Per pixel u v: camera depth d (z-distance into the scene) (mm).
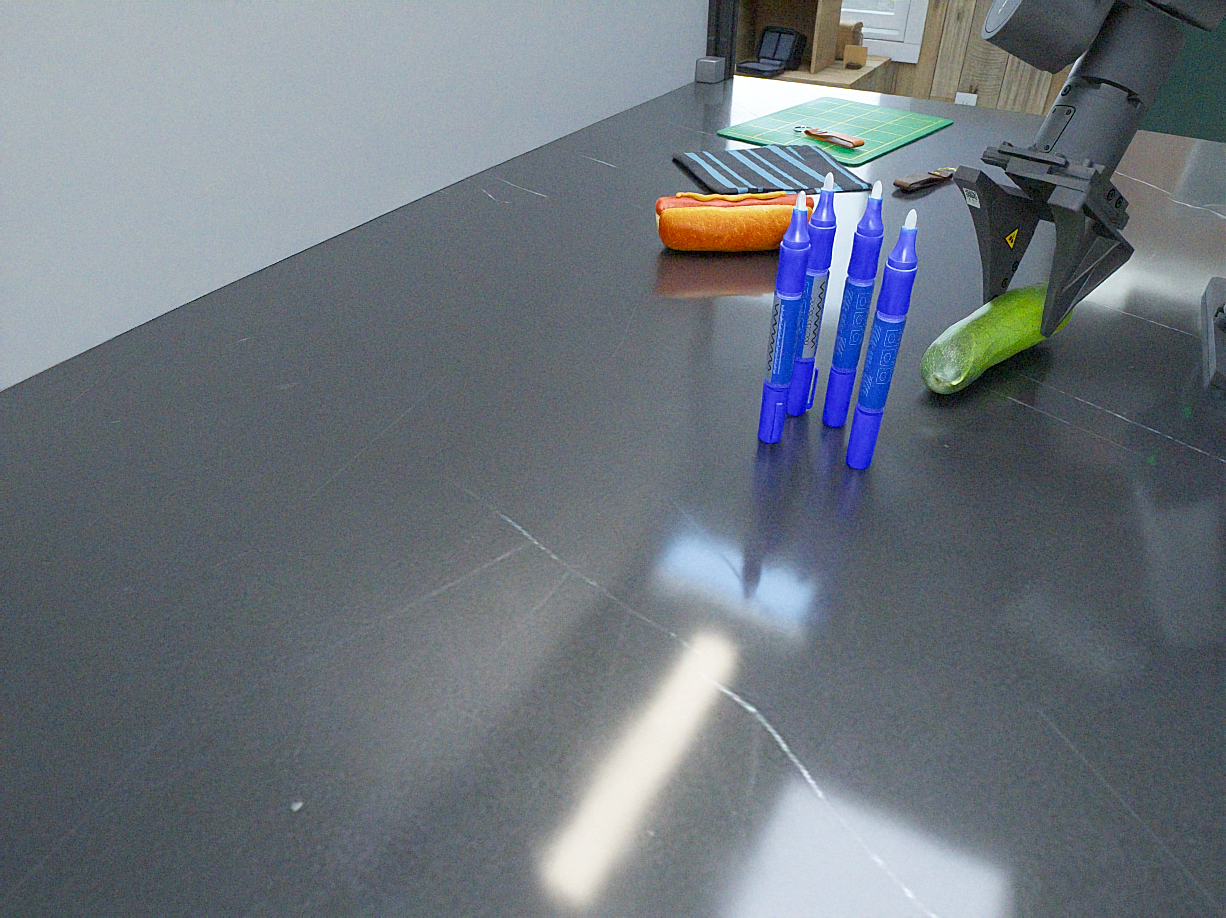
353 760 325
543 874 287
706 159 964
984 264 574
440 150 878
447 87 856
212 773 319
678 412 528
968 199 548
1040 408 527
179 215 641
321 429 517
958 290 674
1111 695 344
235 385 563
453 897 280
